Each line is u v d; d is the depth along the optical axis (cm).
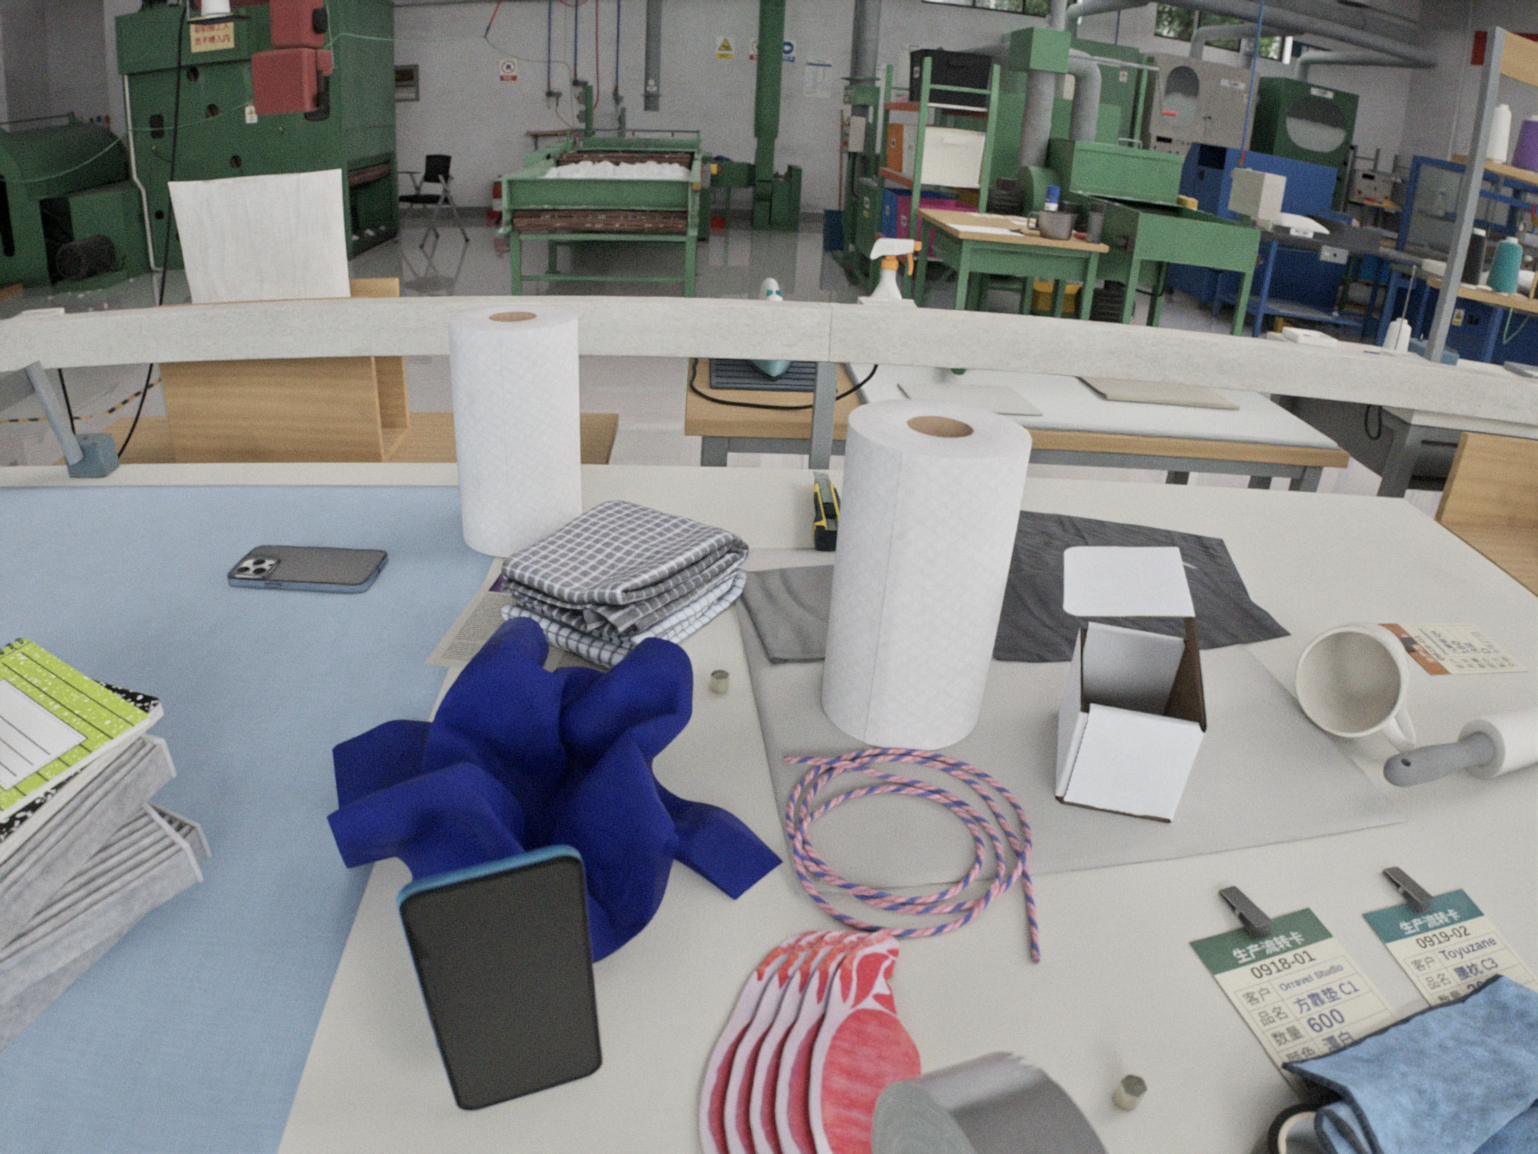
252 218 150.3
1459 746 64.5
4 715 49.7
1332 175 665.3
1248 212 407.4
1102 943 52.8
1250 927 53.2
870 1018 46.7
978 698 69.7
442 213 996.2
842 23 919.6
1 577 84.3
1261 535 107.9
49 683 53.1
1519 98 766.9
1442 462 170.2
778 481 114.2
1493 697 77.0
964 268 405.1
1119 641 69.4
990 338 136.9
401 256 758.5
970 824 61.4
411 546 94.8
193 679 71.7
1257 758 68.8
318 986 47.1
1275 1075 43.6
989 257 407.7
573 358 88.9
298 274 156.6
